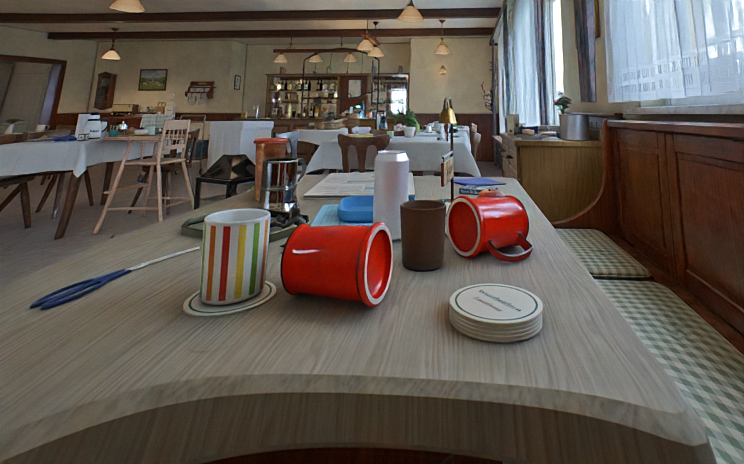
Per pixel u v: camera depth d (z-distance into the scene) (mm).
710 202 1196
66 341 489
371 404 367
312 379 379
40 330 525
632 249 1709
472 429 359
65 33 9178
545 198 2126
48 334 512
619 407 358
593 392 365
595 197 1979
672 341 968
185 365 409
